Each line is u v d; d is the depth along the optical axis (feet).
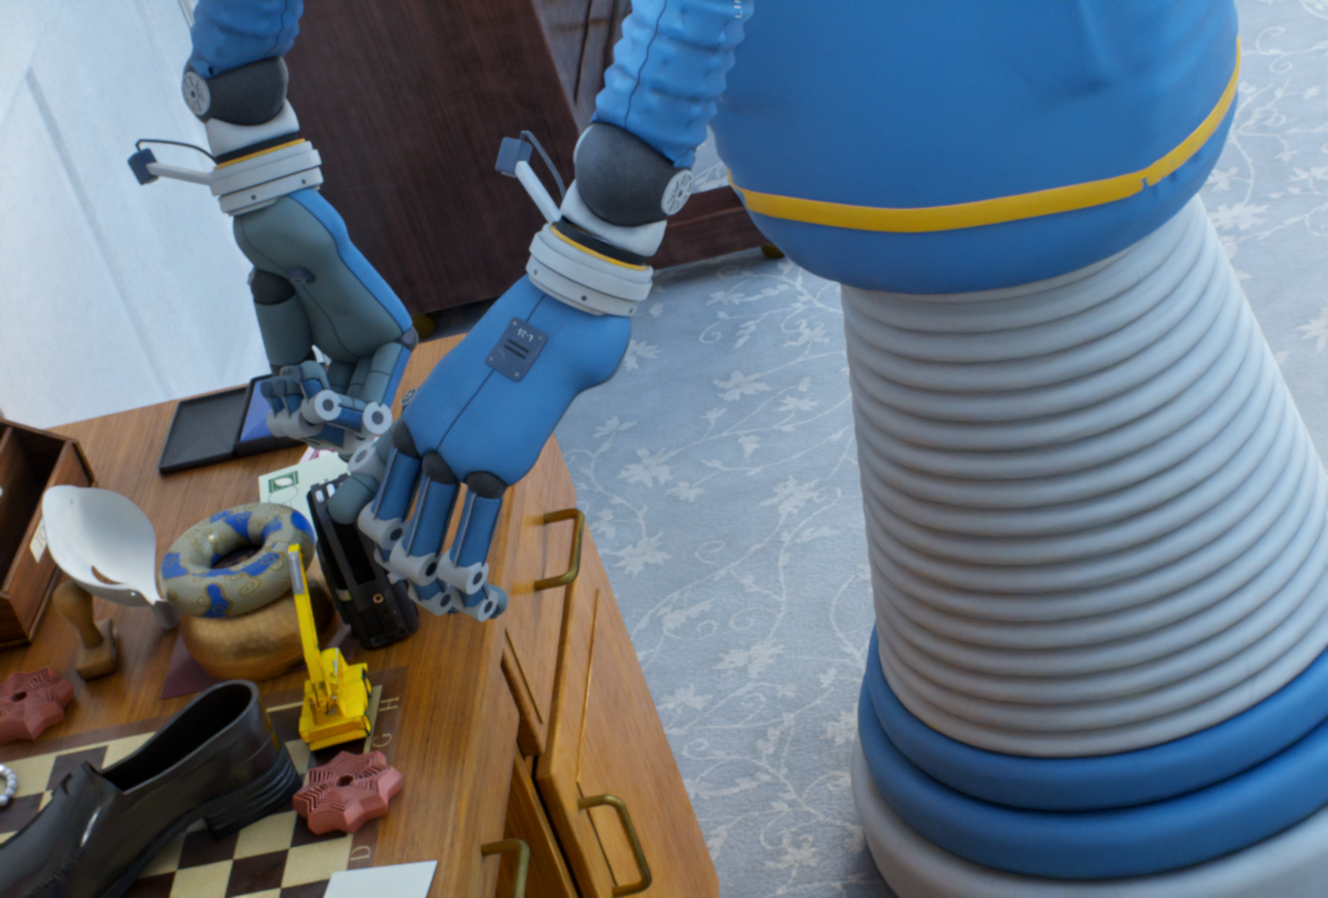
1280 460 10.276
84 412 11.917
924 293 9.713
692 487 13.693
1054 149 9.394
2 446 9.802
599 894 9.562
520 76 14.496
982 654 10.335
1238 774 10.349
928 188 9.525
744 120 9.819
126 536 9.404
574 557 9.588
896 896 11.050
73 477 9.858
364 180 14.805
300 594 8.561
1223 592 10.155
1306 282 13.667
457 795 8.257
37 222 11.867
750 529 13.327
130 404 12.380
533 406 7.964
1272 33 15.451
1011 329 9.833
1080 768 10.317
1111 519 10.000
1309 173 14.354
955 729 10.546
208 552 8.967
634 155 7.892
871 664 11.047
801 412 13.927
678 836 10.634
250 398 10.111
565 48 15.313
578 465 14.073
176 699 8.949
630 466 13.954
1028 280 9.586
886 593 10.607
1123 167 9.386
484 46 14.426
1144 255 9.814
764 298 14.771
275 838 8.319
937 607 10.370
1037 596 10.168
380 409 9.053
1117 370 9.864
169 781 8.273
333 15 14.377
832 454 13.604
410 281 15.073
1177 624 10.172
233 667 8.872
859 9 9.375
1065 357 9.826
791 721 12.238
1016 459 9.974
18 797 8.778
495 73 14.494
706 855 11.011
